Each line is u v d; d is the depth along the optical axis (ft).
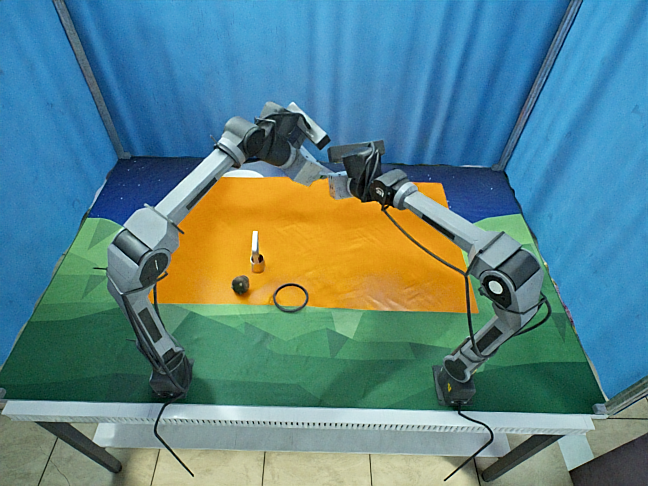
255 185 4.627
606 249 3.158
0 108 3.056
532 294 2.154
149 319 2.446
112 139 4.674
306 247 4.032
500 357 3.312
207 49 3.980
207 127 4.639
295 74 4.146
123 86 4.280
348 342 3.363
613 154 3.109
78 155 4.121
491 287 2.153
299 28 3.807
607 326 3.119
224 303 3.576
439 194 4.613
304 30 3.821
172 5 3.688
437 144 4.752
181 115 4.526
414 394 3.091
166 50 3.985
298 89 4.266
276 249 4.004
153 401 3.002
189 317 3.477
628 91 3.010
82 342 3.296
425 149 4.834
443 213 2.360
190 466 4.942
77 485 4.777
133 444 4.402
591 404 3.078
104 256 3.889
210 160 2.315
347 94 4.295
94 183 4.431
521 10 3.673
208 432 4.504
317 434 4.522
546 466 5.053
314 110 4.468
